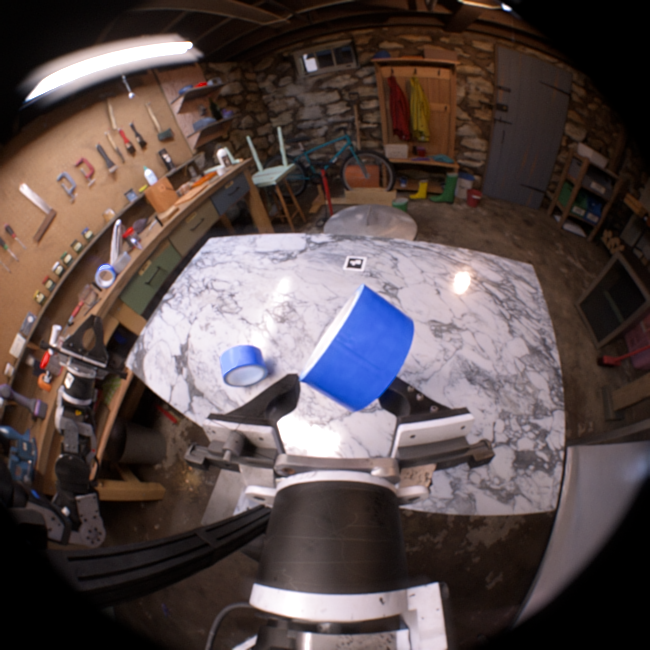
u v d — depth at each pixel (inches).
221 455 3.72
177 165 46.74
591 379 25.48
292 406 5.94
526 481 8.03
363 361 5.07
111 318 26.48
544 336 13.43
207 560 7.36
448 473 10.73
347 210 41.29
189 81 33.61
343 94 61.66
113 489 22.45
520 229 59.98
